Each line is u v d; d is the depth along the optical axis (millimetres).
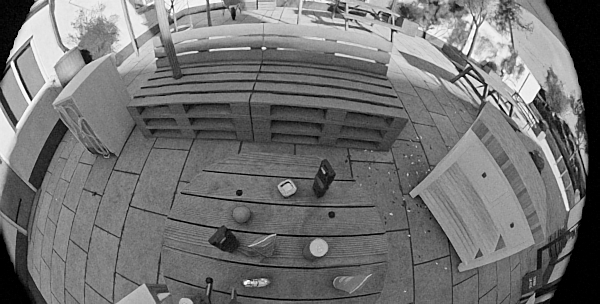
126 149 1469
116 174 1298
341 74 1542
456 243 995
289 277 567
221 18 3989
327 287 547
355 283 408
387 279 996
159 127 1466
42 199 843
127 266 875
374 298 513
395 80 2438
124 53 2748
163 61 1537
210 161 1464
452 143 1787
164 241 588
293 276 569
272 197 739
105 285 710
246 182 769
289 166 825
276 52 1557
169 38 1106
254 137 1557
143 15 2693
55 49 805
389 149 1644
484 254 709
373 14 3943
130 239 1004
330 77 1519
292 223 683
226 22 3696
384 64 1577
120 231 1017
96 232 944
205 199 711
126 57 2862
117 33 2215
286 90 1343
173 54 1233
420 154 1639
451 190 1011
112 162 1365
